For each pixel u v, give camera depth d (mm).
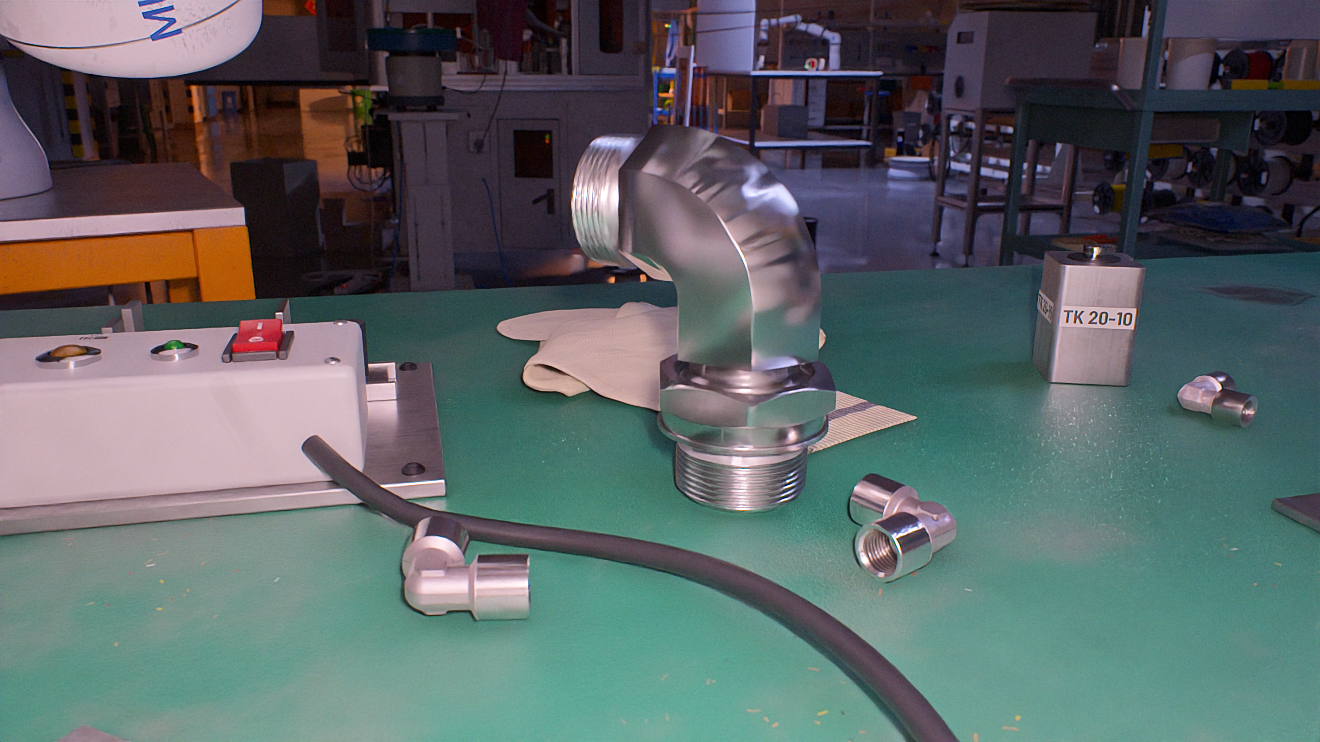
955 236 5784
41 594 265
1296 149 9708
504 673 232
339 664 235
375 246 5220
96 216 749
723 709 220
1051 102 2303
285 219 4938
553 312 552
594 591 268
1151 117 2028
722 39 9525
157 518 305
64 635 246
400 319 545
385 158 5205
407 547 263
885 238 5704
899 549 266
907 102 13398
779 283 292
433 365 464
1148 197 5928
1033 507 320
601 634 248
